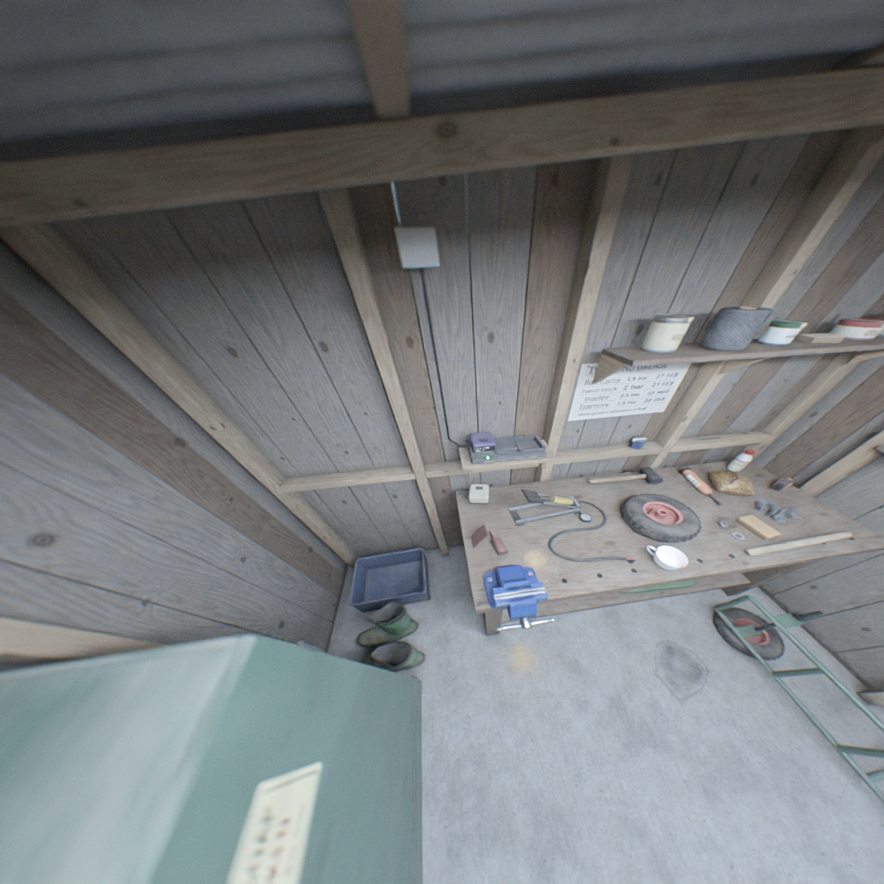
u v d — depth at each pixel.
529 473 1.376
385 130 0.440
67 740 0.281
